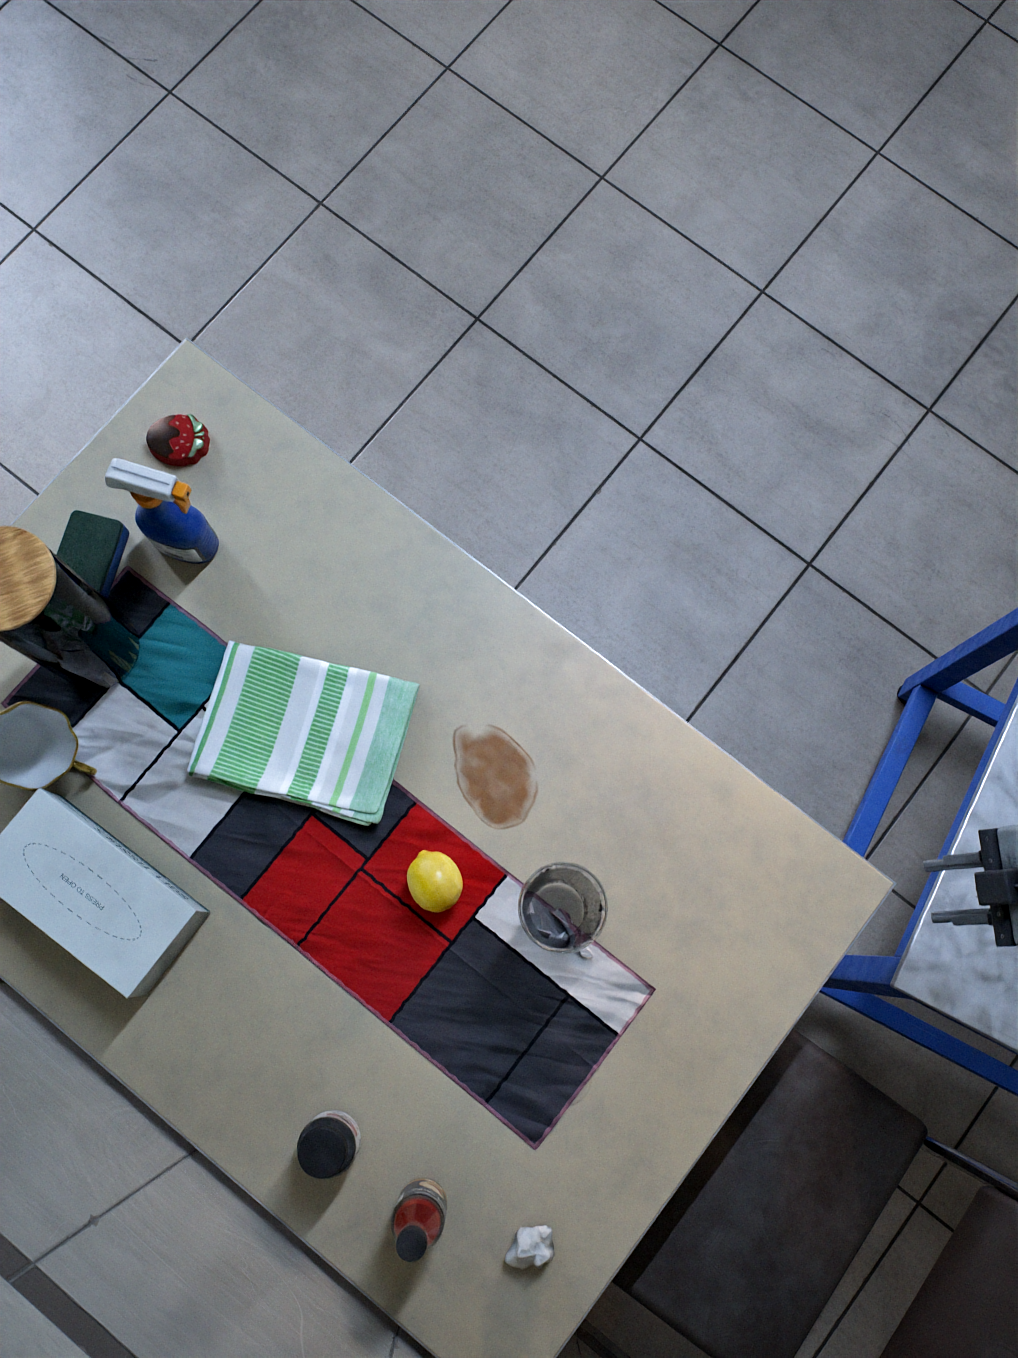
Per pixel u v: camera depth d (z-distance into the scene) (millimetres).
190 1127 1348
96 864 1335
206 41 2496
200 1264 1116
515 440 2323
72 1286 913
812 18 2529
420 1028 1373
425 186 2434
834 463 2323
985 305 2397
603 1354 1929
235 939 1391
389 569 1485
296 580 1481
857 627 2256
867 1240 2035
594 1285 1320
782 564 2280
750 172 2451
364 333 2365
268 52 2492
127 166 2433
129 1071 1359
